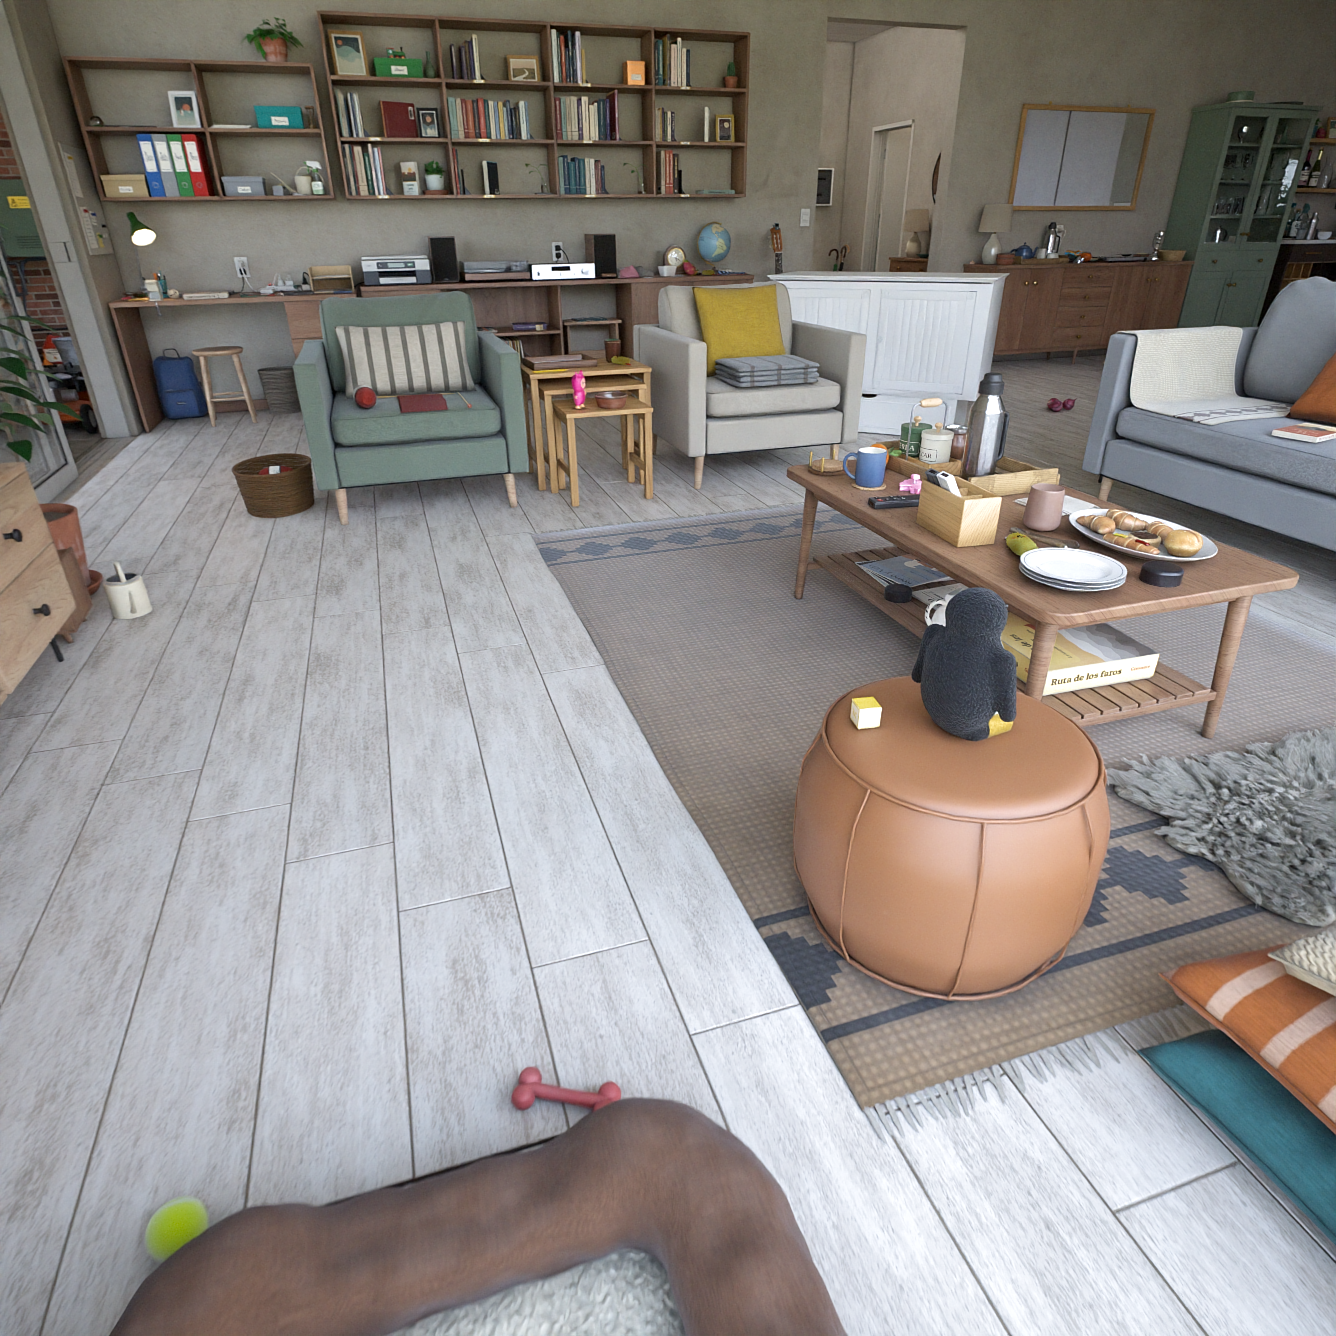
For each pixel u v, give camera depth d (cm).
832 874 128.1
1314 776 177.3
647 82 559.0
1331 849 154.0
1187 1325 92.1
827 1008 129.9
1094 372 688.6
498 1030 127.9
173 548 327.3
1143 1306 93.9
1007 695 119.3
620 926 146.7
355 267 567.2
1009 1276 96.8
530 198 571.3
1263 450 275.5
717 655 237.6
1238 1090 106.9
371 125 535.4
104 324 485.6
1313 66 716.0
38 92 433.3
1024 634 201.1
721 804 176.3
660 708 211.7
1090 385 632.9
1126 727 201.1
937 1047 123.4
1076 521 200.0
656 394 406.7
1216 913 146.4
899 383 470.8
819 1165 108.8
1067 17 636.5
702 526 340.5
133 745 200.7
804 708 210.9
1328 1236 95.4
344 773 189.3
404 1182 98.7
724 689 220.0
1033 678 171.6
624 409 357.3
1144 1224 101.6
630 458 396.5
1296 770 178.3
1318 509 261.4
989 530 191.0
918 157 848.5
